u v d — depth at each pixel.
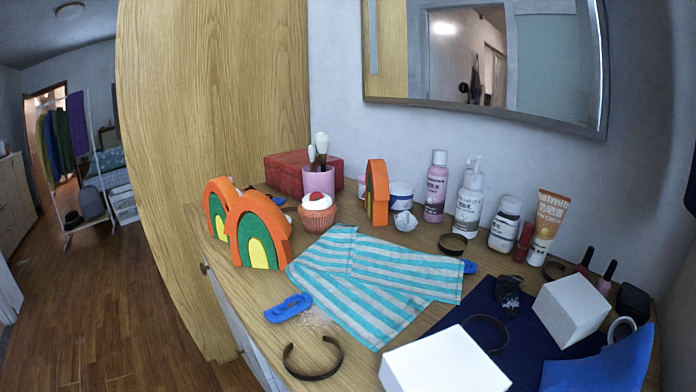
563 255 0.375
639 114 0.200
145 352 0.895
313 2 0.711
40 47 1.412
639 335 0.110
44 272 1.190
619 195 0.265
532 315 0.271
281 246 0.382
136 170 0.571
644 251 0.225
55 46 1.715
